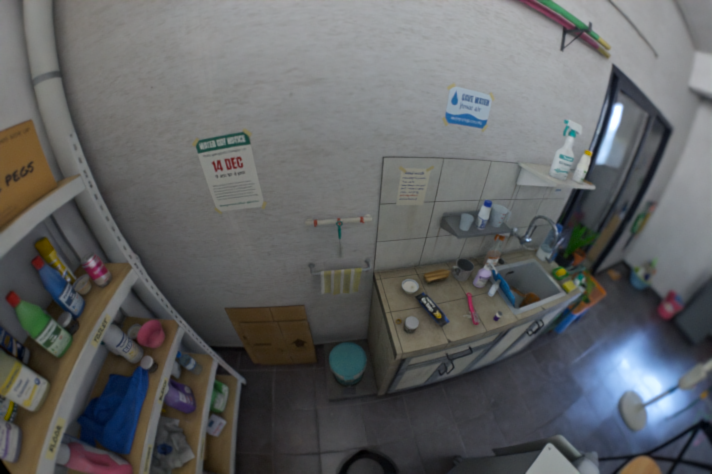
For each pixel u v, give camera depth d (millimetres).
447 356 883
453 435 1019
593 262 2133
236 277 1018
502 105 722
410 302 976
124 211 692
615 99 726
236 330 1226
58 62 264
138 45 383
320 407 1198
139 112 509
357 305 1300
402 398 1261
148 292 829
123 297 477
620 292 1810
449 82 656
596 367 1173
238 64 523
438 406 1196
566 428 863
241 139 662
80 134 454
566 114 763
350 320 1392
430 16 516
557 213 1161
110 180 600
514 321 860
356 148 757
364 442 1018
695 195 1017
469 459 774
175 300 1057
